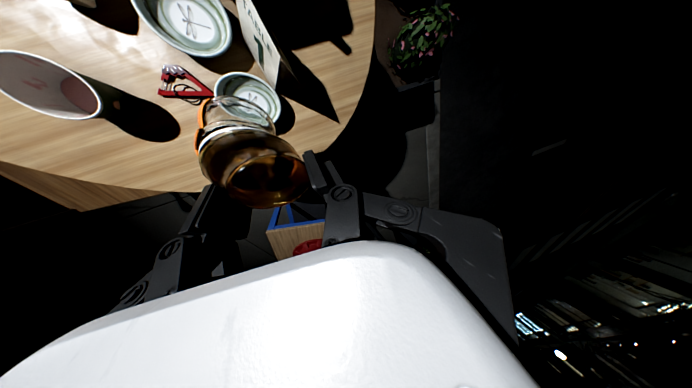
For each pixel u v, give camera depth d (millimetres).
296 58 217
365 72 248
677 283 7558
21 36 153
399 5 459
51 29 155
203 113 119
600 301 10986
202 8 167
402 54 461
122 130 211
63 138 201
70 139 203
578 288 11805
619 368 12511
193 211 65
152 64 185
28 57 140
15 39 153
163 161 244
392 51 488
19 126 185
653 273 8098
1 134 185
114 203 488
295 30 201
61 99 175
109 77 182
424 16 393
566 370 17949
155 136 224
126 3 158
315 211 993
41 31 155
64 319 1053
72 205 461
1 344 859
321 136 287
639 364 11004
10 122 182
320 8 196
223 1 173
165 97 204
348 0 198
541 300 15493
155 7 158
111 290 1178
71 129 198
